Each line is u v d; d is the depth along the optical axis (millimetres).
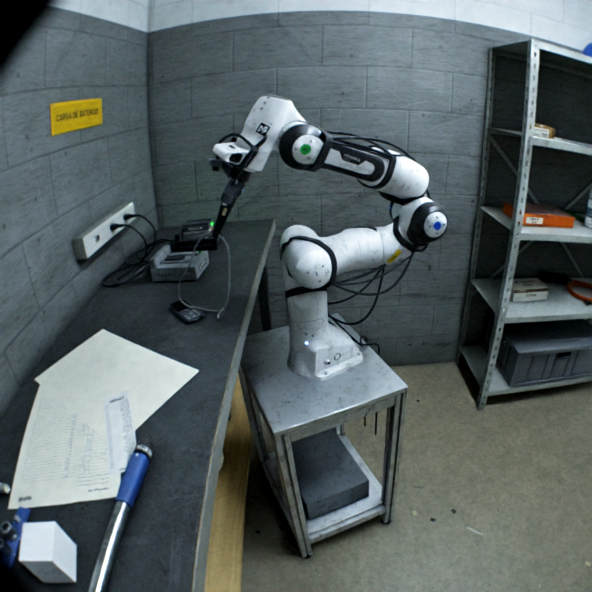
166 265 1182
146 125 1469
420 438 1853
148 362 820
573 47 1542
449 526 1421
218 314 1012
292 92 1548
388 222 1917
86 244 1004
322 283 935
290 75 1507
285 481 1018
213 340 915
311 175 1752
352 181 1794
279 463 982
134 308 1034
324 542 1346
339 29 1429
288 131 762
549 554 1263
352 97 1599
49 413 627
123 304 1052
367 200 1849
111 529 424
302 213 1835
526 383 2002
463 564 1264
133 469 526
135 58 1215
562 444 1787
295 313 1038
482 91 1644
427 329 2253
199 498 534
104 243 1127
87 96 930
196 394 745
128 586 373
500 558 1274
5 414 591
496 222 1990
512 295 1888
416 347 2303
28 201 723
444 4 1409
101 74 983
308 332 1060
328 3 1357
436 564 1270
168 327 955
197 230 1407
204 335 931
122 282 1139
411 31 1469
